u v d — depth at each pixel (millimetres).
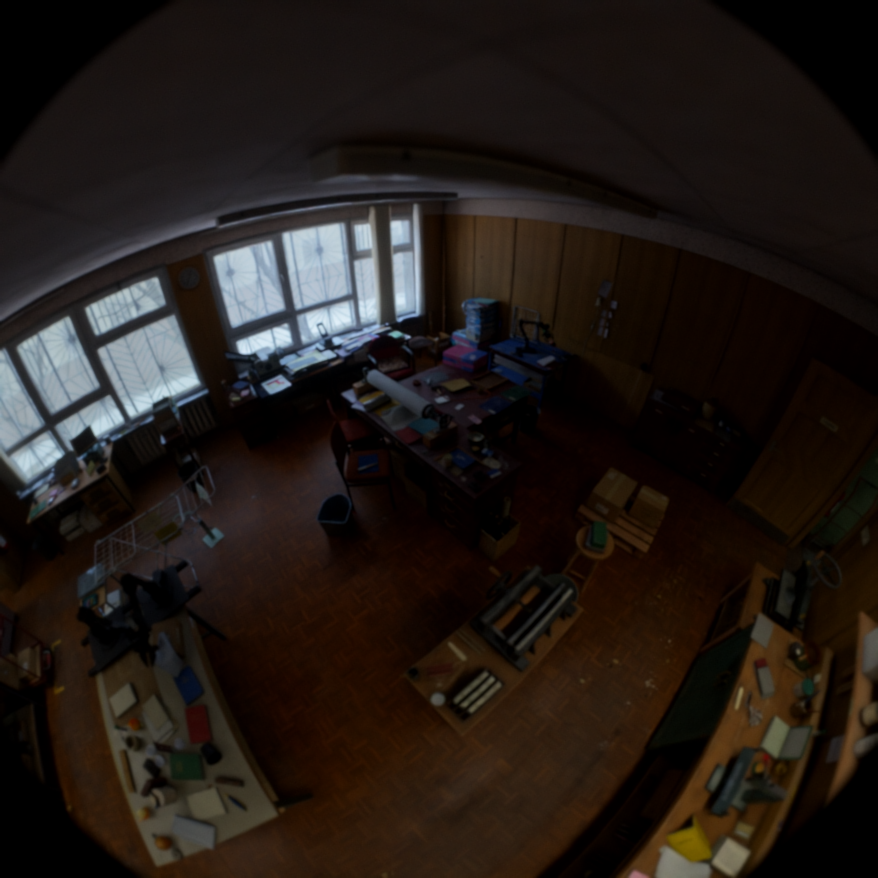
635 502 2880
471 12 118
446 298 6015
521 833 1181
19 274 491
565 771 1489
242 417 3784
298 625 2367
